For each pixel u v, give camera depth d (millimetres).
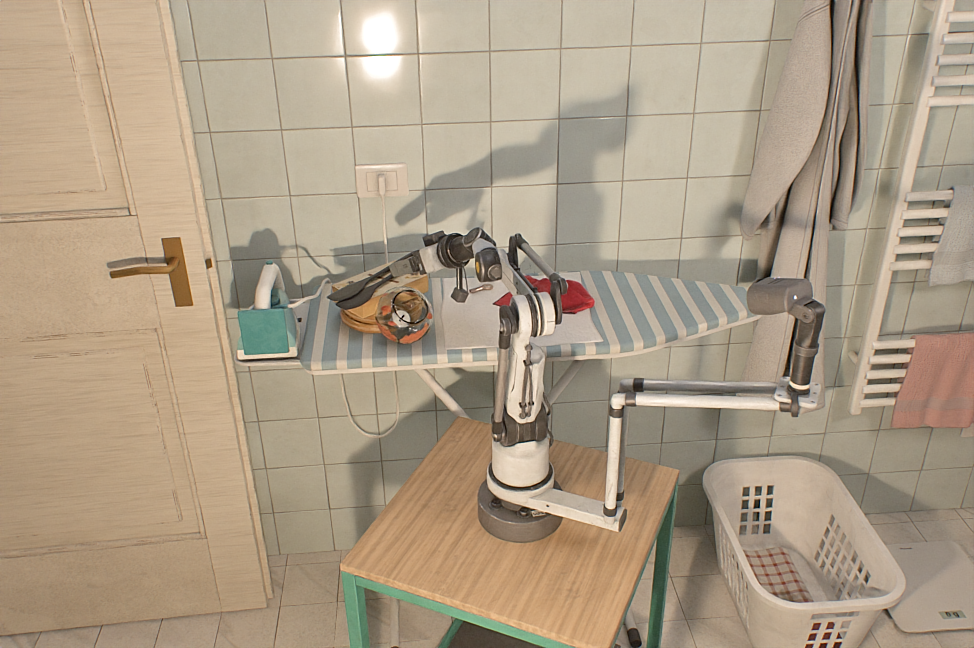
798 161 1973
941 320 2389
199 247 1903
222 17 1878
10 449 2093
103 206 1853
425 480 1787
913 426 2415
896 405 2385
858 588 2272
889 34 2013
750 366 2241
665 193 2150
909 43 2026
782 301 1285
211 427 2119
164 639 2334
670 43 1981
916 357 2312
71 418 2073
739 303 1998
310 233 2124
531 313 1394
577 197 2136
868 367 2341
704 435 2509
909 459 2611
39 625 2345
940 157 2165
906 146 2069
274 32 1901
